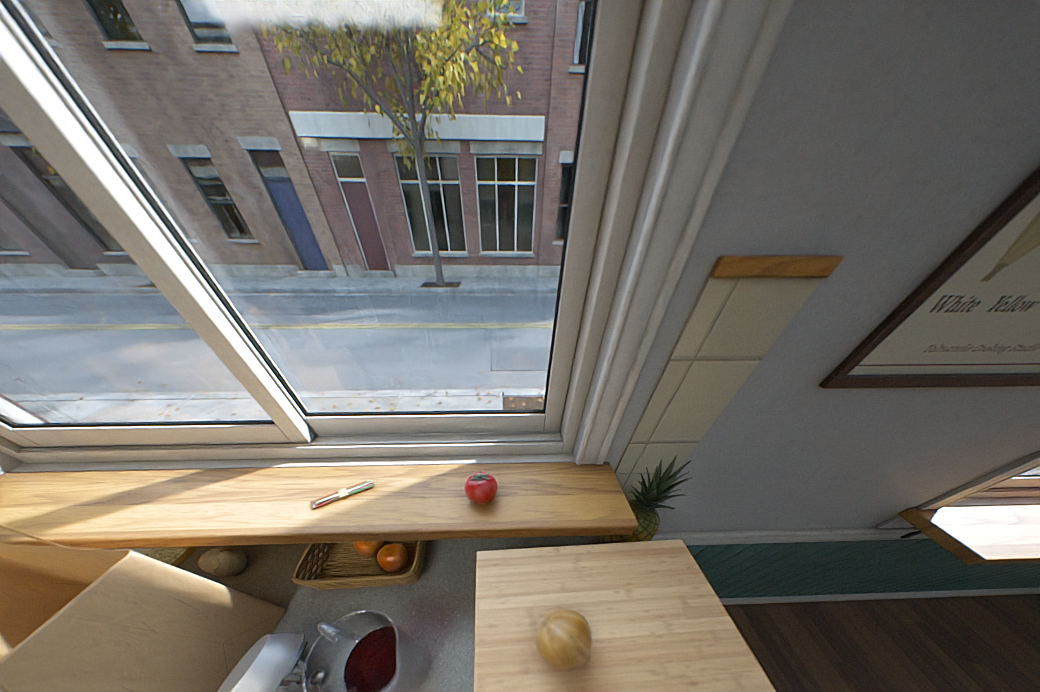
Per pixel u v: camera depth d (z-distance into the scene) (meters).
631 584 0.387
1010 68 0.203
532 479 0.496
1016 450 0.557
